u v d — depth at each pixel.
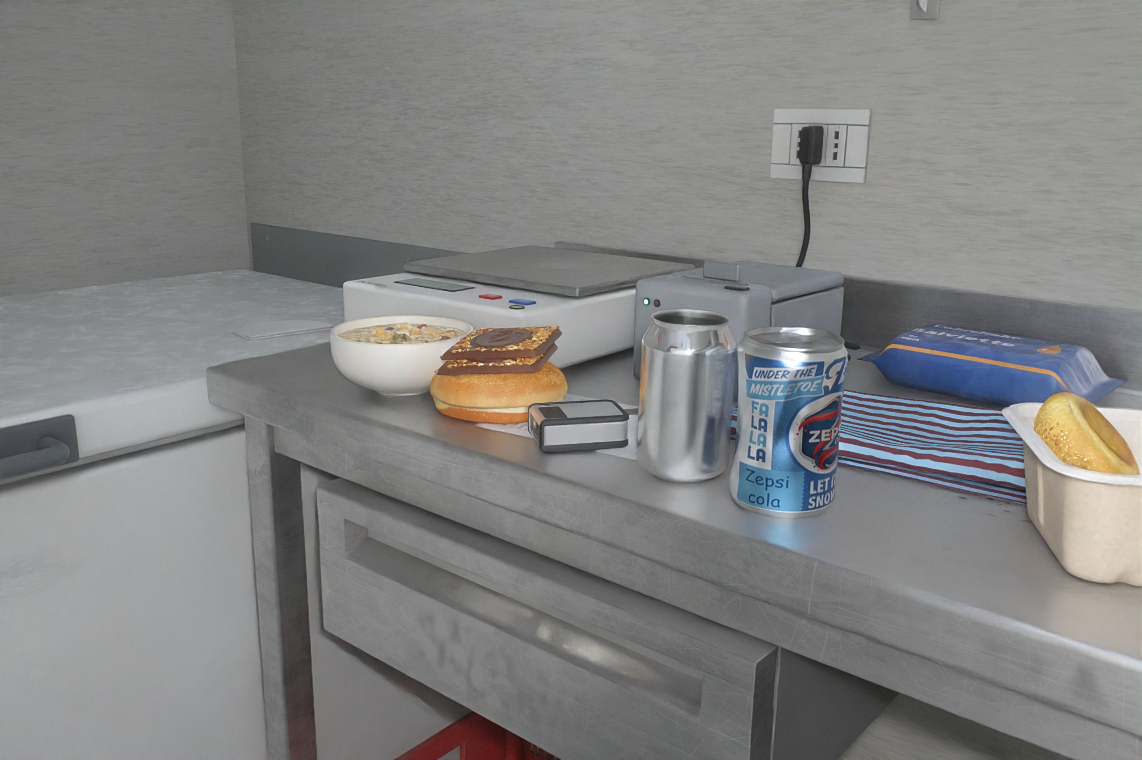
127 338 1.248
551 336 0.843
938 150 1.054
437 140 1.541
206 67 1.807
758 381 0.627
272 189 1.849
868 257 1.125
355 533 0.926
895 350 0.938
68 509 0.983
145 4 1.704
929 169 1.063
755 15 1.160
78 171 1.668
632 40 1.276
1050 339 0.980
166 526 1.068
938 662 0.546
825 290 0.986
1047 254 1.003
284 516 1.031
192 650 1.119
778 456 0.630
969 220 1.046
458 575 0.862
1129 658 0.483
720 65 1.201
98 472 1.001
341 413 0.864
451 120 1.514
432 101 1.533
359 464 0.916
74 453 0.962
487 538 0.821
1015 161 1.006
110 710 1.056
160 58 1.740
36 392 1.006
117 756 1.071
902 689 0.599
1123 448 0.612
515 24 1.397
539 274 1.057
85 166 1.676
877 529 0.628
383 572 0.892
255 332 1.282
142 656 1.073
